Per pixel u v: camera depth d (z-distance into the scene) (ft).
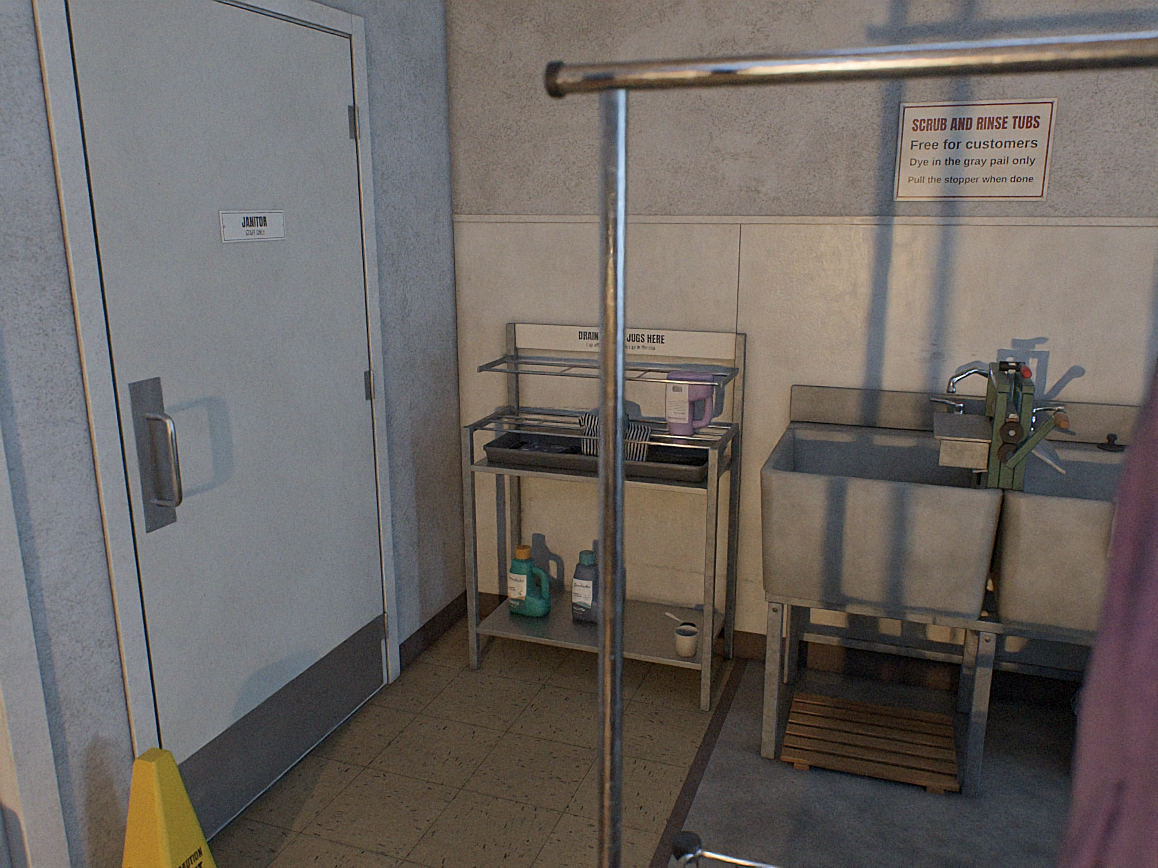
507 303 10.870
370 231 9.190
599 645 3.064
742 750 9.035
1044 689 9.802
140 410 6.644
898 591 8.027
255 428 7.833
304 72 8.058
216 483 7.443
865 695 10.042
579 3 9.799
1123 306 8.753
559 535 11.347
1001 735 9.287
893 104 9.015
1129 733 1.143
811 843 7.722
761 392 10.102
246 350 7.649
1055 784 8.504
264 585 8.113
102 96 6.131
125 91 6.301
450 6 10.278
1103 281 8.761
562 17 9.893
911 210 9.179
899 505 7.810
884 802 8.250
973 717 8.138
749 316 9.956
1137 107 8.355
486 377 11.186
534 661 10.792
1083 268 8.792
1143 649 1.113
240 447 7.676
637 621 10.620
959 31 8.686
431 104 10.187
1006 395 7.433
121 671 6.721
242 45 7.318
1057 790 8.417
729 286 9.954
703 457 10.245
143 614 6.860
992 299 9.118
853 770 8.560
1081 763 1.367
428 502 10.859
